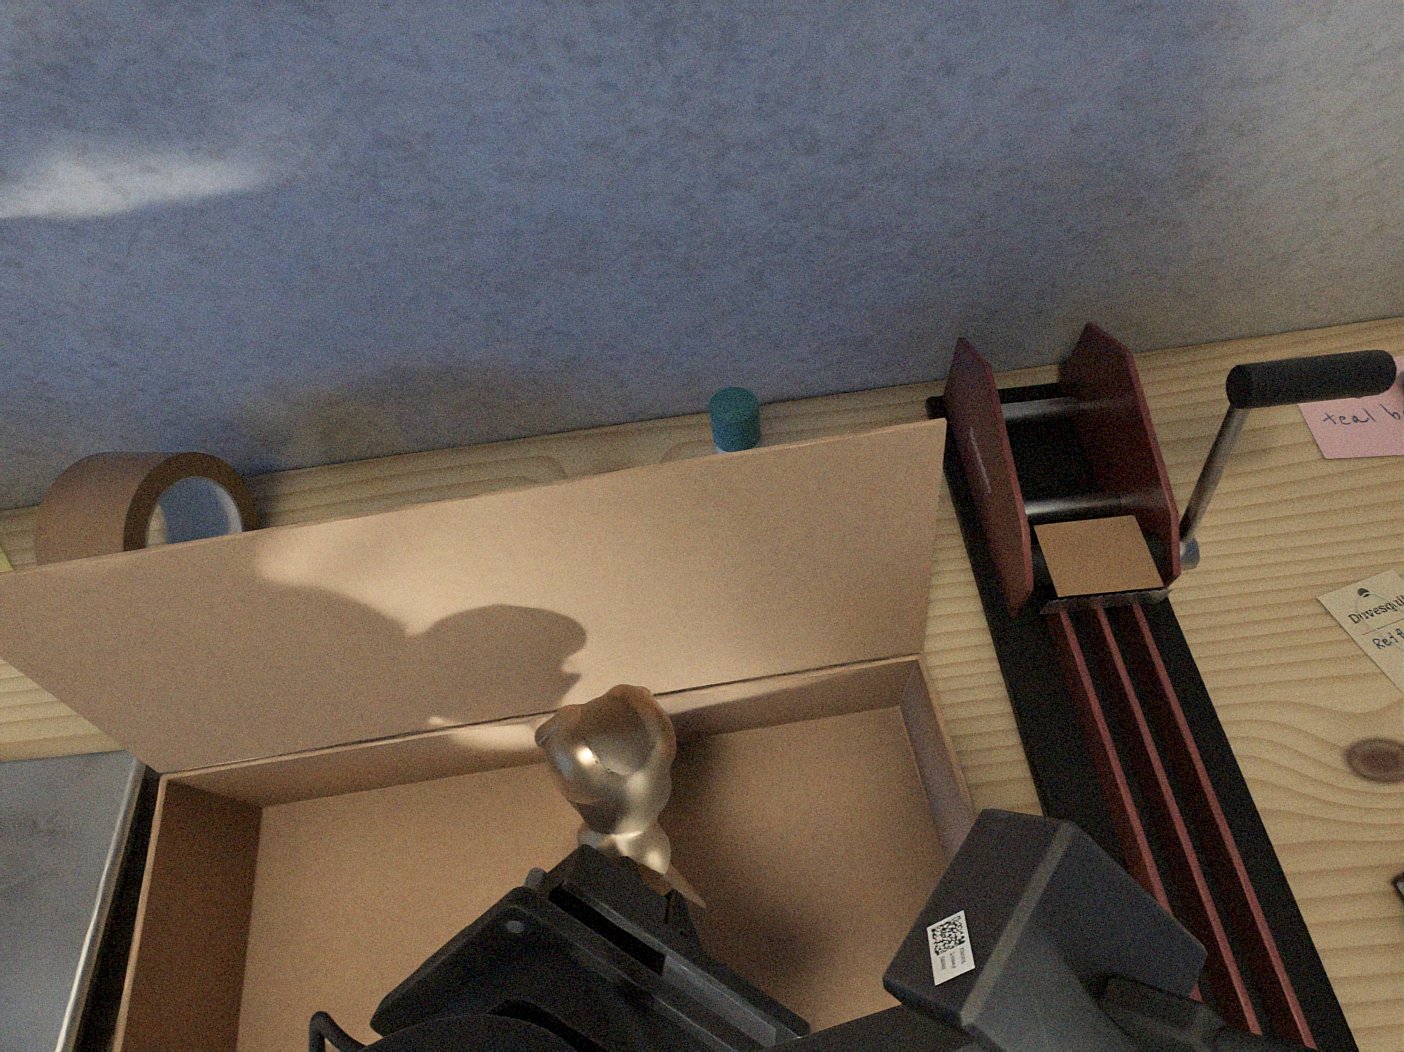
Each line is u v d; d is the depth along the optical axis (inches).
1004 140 15.09
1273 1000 13.02
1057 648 16.49
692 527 11.27
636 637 12.96
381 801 16.73
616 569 11.73
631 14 12.42
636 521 11.06
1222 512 18.45
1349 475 18.63
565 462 20.83
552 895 9.13
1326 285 19.60
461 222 15.41
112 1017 15.30
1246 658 16.75
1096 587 15.58
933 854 15.29
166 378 18.23
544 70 13.04
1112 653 15.64
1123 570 15.71
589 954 8.36
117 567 10.62
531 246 16.08
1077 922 5.70
